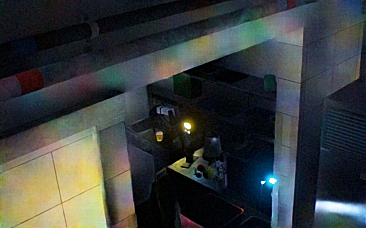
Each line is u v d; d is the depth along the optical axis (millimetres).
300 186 2812
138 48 1552
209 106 3790
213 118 3690
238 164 3399
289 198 2812
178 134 3958
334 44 2634
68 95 1493
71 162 1573
